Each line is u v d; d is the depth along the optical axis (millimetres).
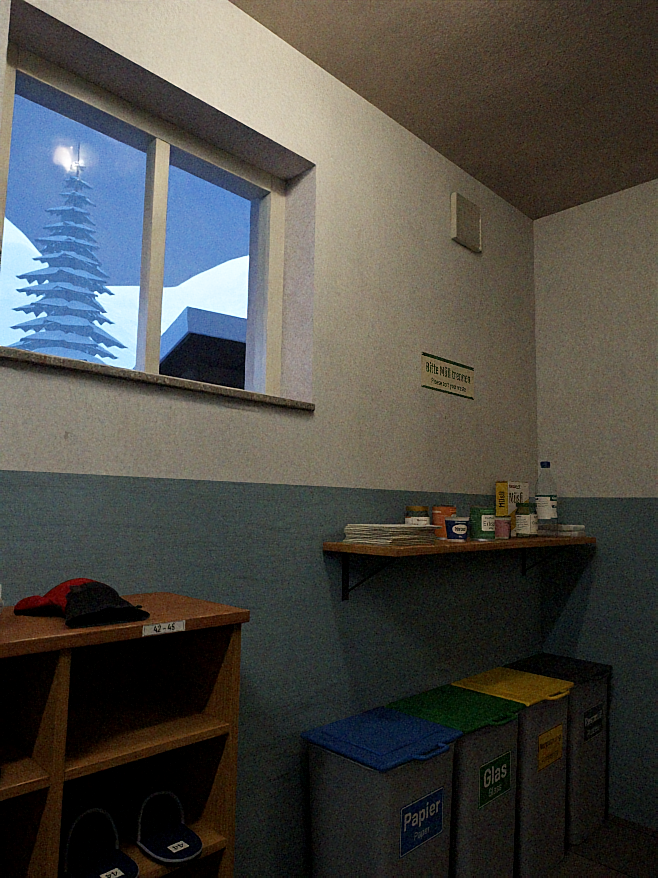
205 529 1380
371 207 1874
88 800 1149
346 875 1390
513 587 2332
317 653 1596
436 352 2070
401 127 2011
